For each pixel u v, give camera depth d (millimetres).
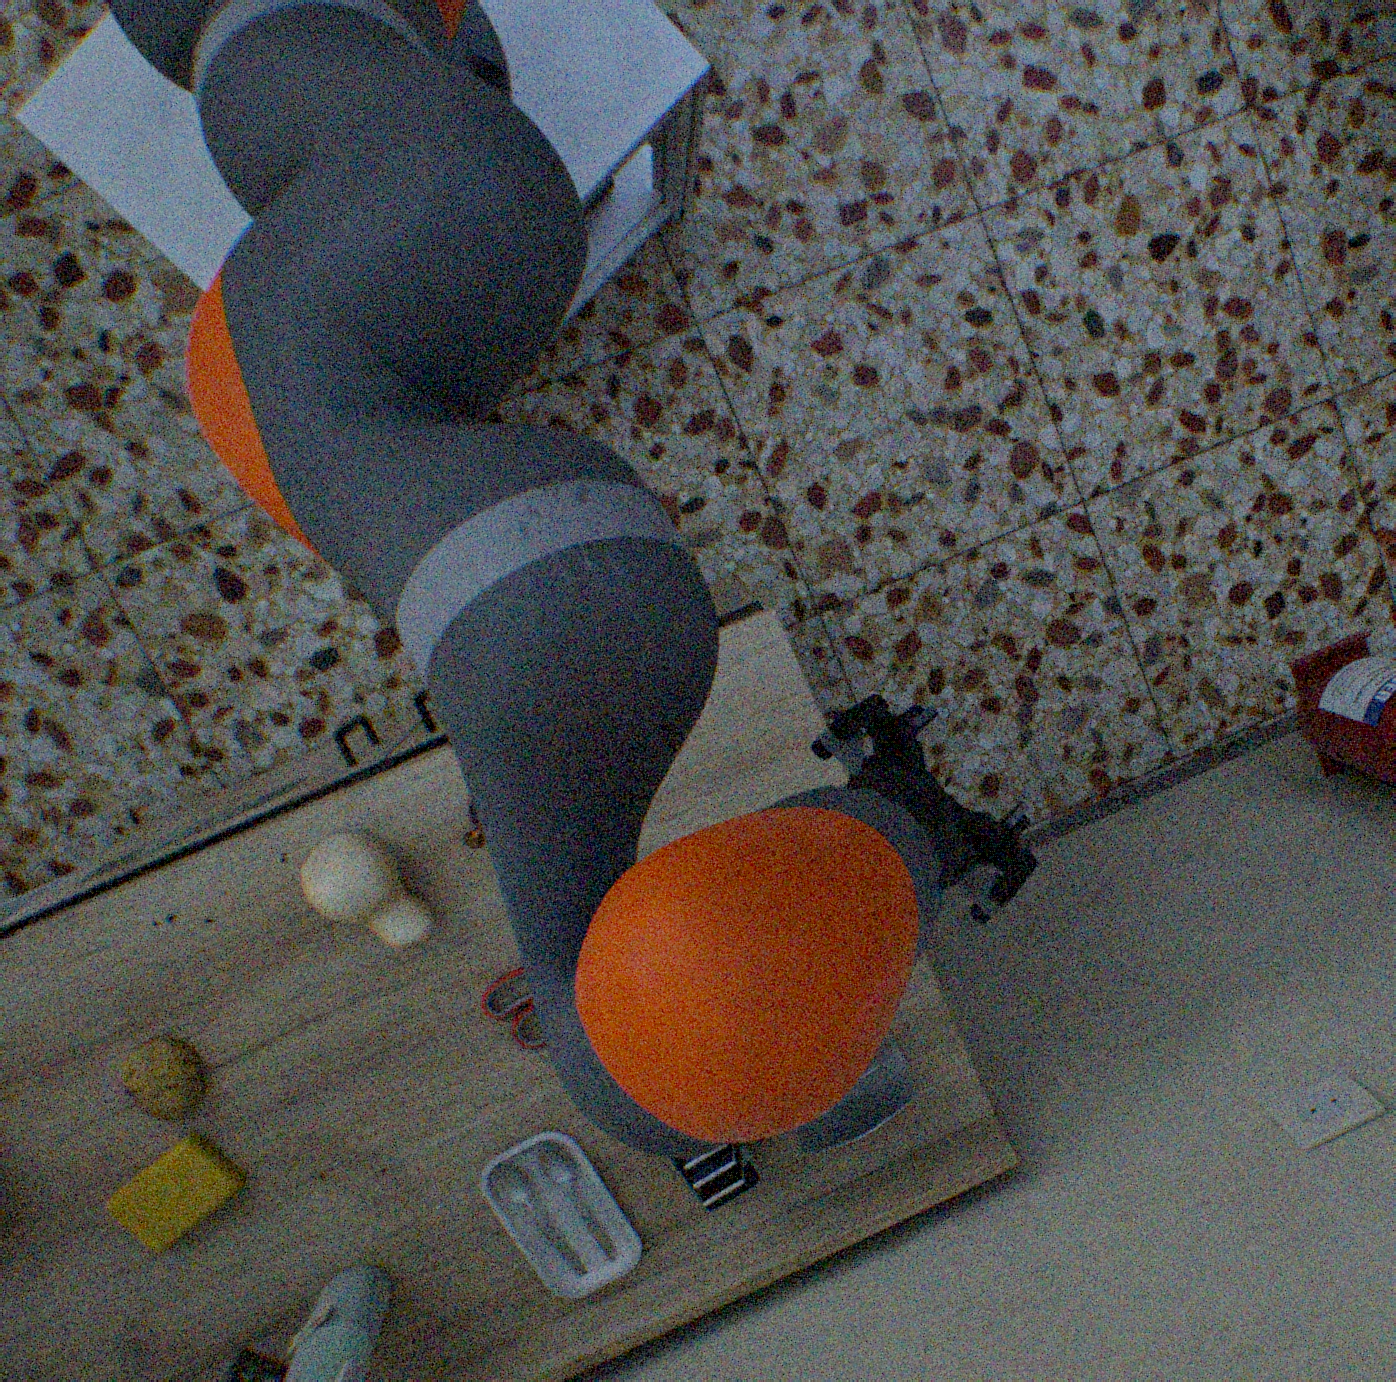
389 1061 1310
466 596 602
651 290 2036
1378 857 1782
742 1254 1390
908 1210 1369
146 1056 1237
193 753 2049
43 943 1215
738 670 1294
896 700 2267
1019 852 833
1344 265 2256
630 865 684
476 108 667
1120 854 2125
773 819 600
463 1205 1360
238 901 1244
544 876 643
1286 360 2274
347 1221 1338
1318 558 2369
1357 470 2347
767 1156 1419
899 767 790
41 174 1828
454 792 1264
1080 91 2101
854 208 2071
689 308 2054
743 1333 1345
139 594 1981
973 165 2093
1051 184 2125
